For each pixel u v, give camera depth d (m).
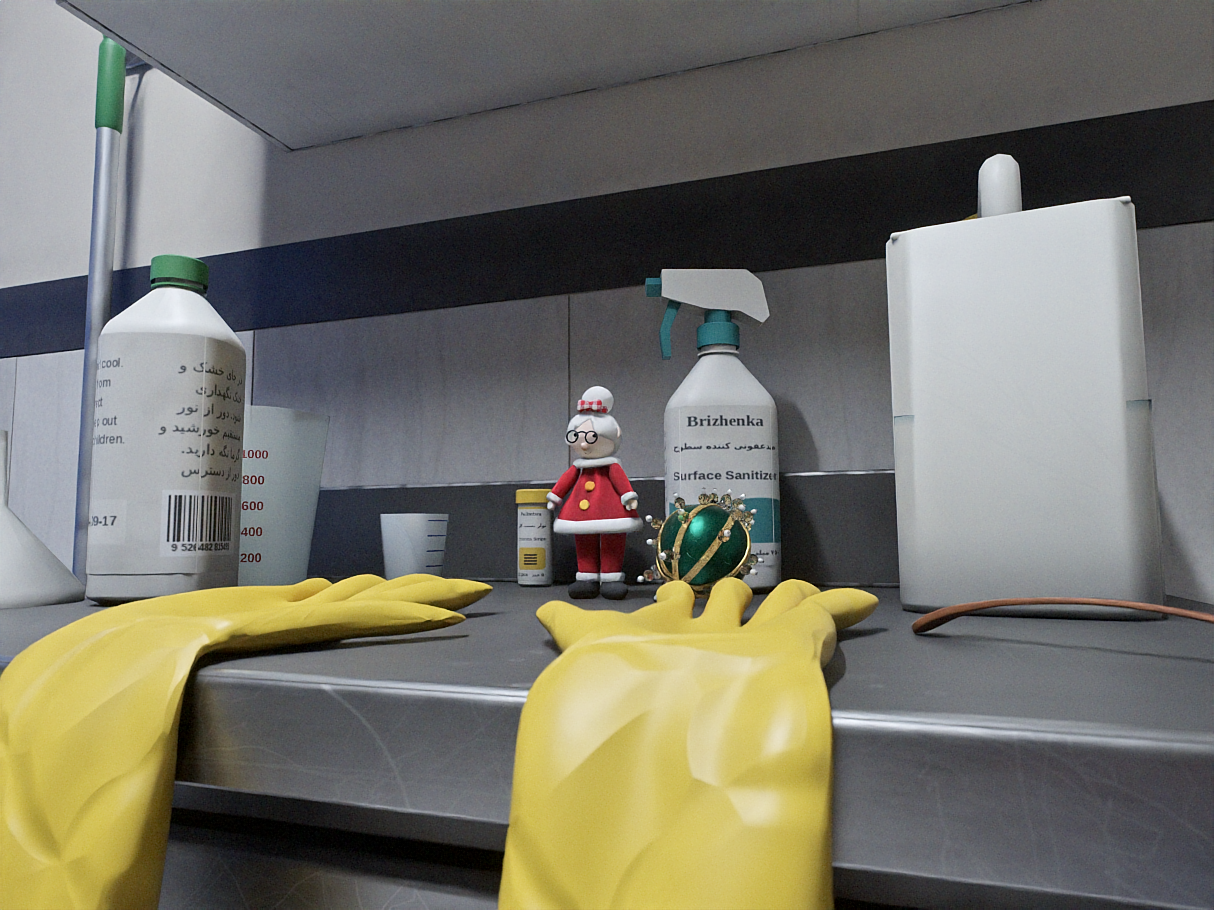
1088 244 0.420
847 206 0.708
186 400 0.544
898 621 0.409
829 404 0.699
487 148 0.839
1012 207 0.448
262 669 0.277
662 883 0.187
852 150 0.712
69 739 0.265
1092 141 0.647
